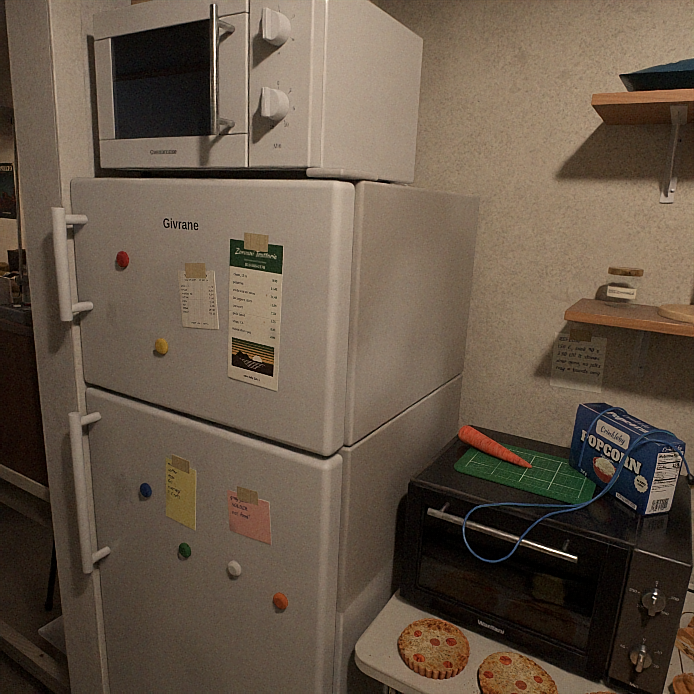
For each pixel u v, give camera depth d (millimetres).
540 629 942
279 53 758
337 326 766
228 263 833
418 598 1011
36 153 1012
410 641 927
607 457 956
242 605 965
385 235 845
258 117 796
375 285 843
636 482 897
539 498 931
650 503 883
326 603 875
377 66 879
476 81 1190
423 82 1250
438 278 1063
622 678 843
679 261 1059
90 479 1144
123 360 1008
